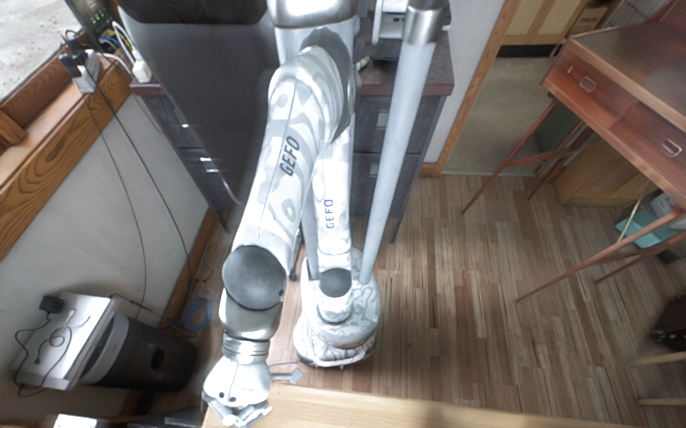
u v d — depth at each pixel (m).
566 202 1.480
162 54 0.483
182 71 0.507
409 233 1.476
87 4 0.799
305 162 0.207
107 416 0.998
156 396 1.177
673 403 0.935
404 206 1.182
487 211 1.508
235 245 0.198
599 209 1.465
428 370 1.152
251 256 0.184
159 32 0.450
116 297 0.980
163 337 0.996
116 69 0.870
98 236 0.885
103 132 0.863
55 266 0.766
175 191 1.233
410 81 0.281
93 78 0.790
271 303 0.211
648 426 1.012
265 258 0.190
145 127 1.025
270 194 0.189
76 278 0.828
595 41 0.779
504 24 0.983
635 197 1.373
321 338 0.722
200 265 1.471
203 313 1.341
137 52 0.795
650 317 1.190
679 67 0.699
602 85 0.748
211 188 1.228
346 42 0.285
